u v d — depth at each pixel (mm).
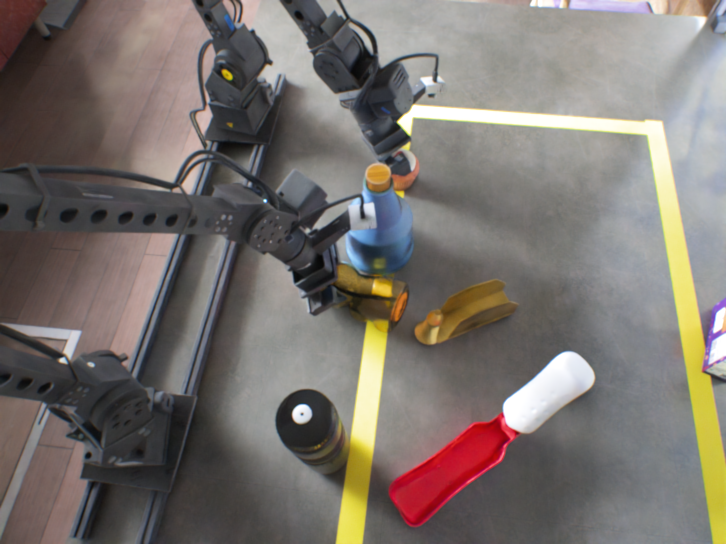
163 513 712
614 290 861
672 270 877
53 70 2356
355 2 1256
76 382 530
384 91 771
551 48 1158
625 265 884
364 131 884
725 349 744
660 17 1204
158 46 2417
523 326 834
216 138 1014
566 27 1193
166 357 823
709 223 922
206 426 769
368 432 759
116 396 583
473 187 973
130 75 2324
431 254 904
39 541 1410
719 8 1151
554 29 1190
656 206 942
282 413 547
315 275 738
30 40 2468
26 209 373
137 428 638
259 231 609
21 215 372
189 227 530
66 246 1883
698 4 1521
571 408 768
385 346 823
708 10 1464
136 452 665
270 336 836
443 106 1077
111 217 440
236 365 814
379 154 873
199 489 726
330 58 757
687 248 897
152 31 2473
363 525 699
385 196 743
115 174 459
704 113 1052
